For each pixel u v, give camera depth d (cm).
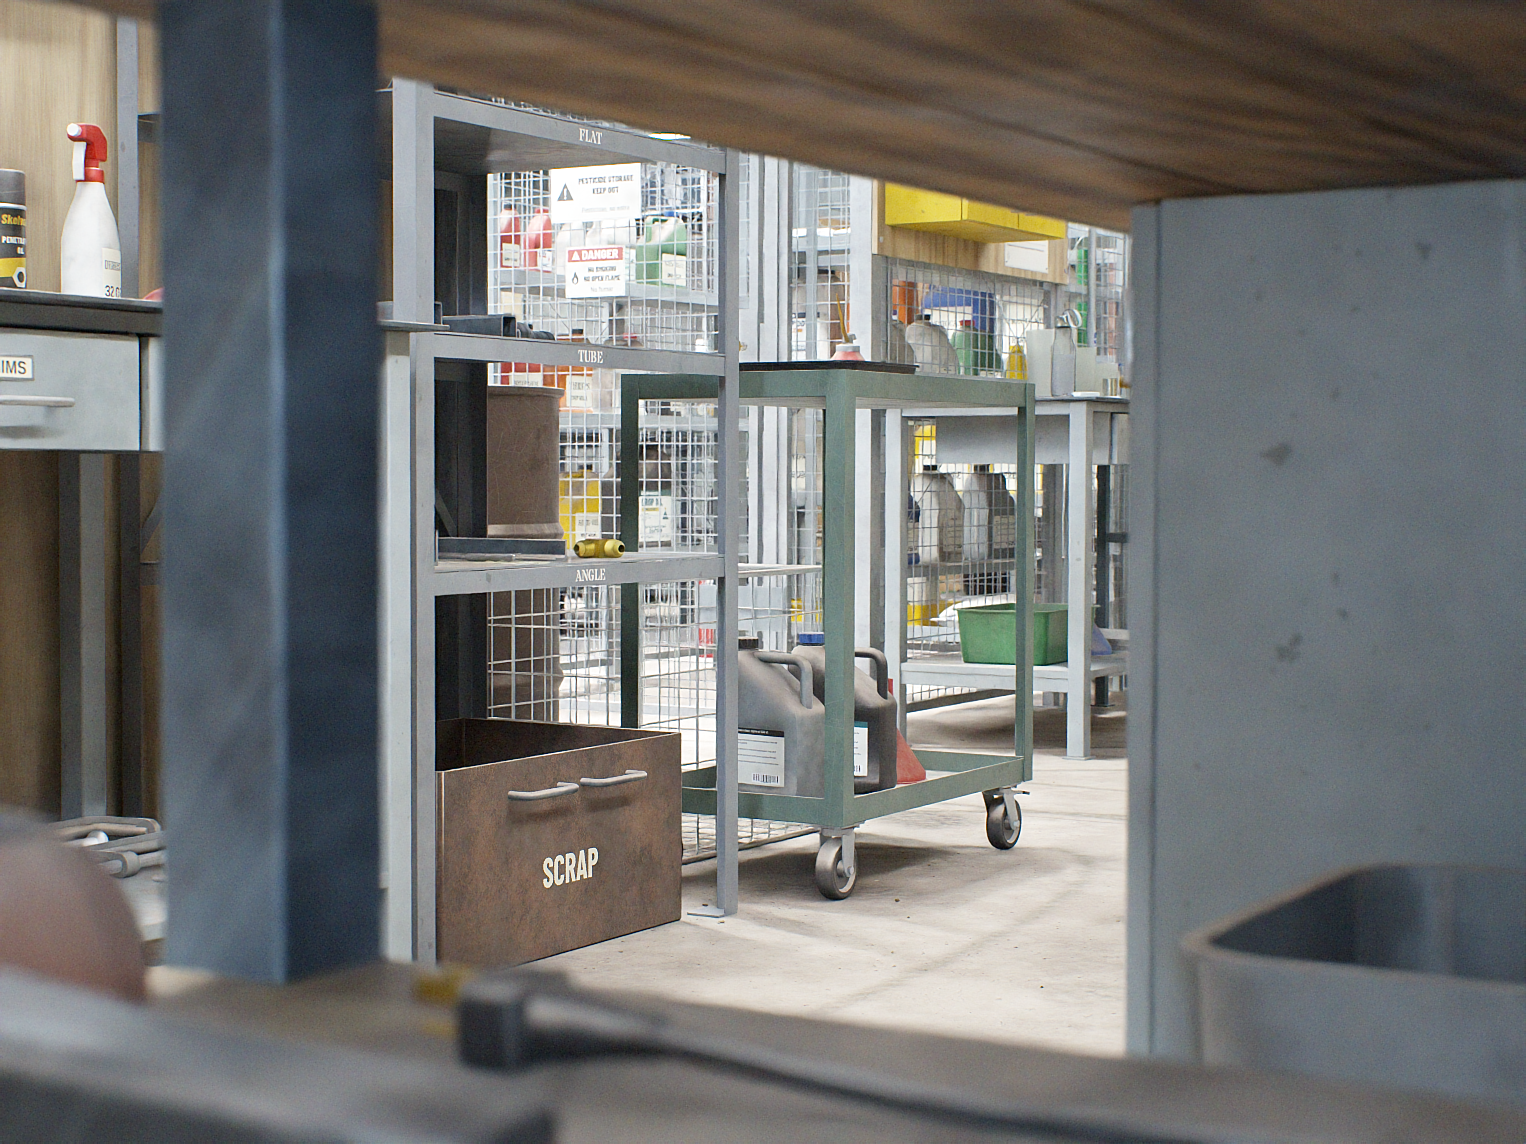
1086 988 343.8
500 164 409.0
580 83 94.1
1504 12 79.1
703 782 451.4
